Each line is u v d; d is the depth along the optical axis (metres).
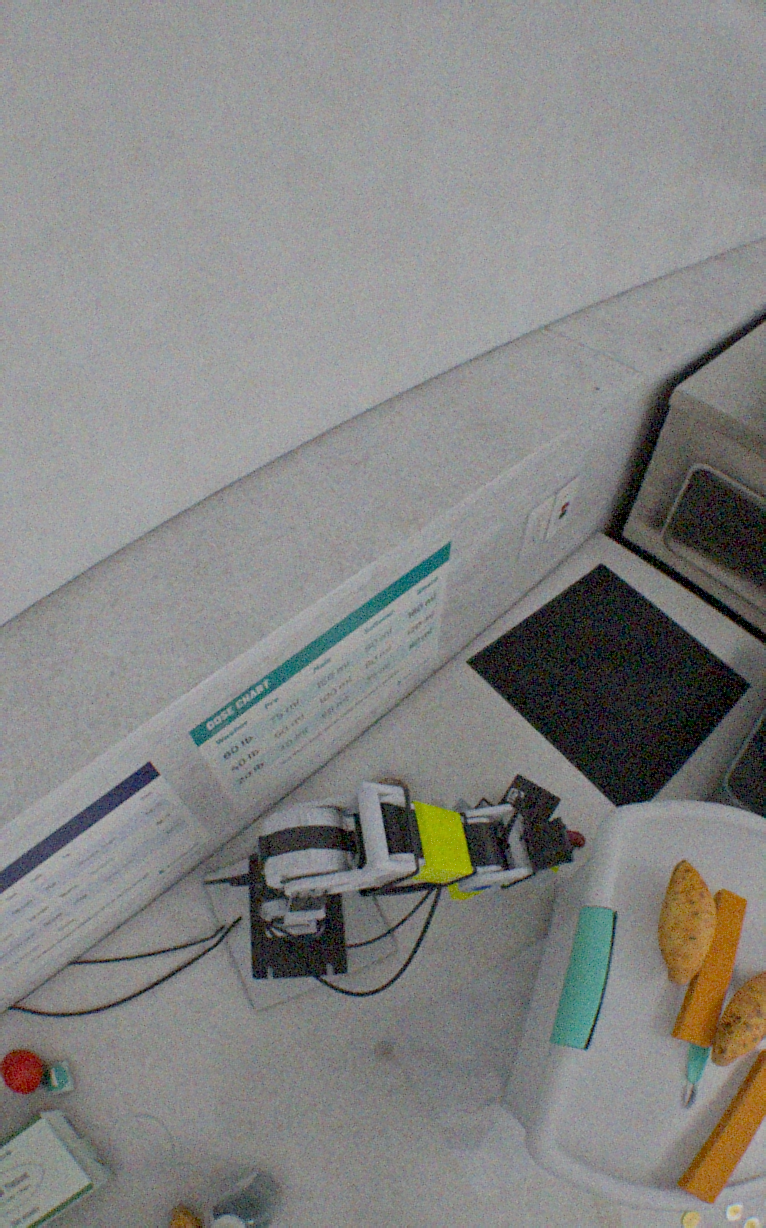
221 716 0.632
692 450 0.971
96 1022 0.674
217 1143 0.584
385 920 0.777
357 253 0.646
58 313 0.458
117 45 0.329
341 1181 0.558
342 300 0.679
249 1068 0.650
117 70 0.345
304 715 0.772
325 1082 0.641
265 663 0.633
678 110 0.861
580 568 1.172
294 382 0.712
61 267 0.433
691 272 1.276
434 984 0.721
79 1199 0.483
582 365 0.930
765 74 0.975
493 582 0.970
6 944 0.581
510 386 0.881
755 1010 0.398
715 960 0.453
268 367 0.669
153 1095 0.619
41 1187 0.473
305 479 0.743
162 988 0.711
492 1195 0.540
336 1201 0.541
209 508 0.714
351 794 0.522
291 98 0.459
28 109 0.324
